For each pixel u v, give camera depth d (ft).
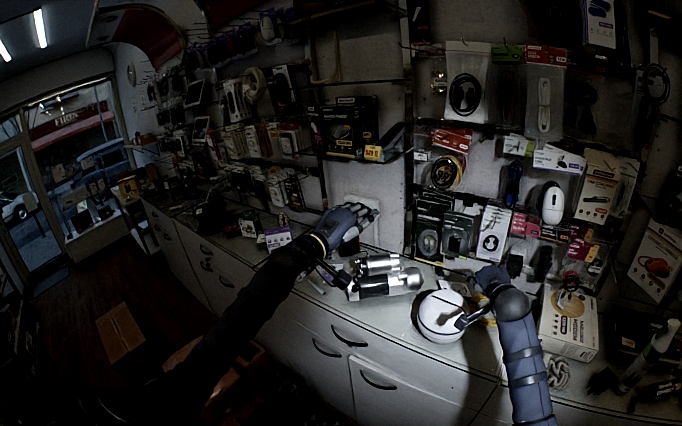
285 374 4.323
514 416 1.044
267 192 5.221
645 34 1.010
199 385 1.306
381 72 2.851
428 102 2.696
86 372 4.851
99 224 10.476
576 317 1.999
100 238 10.535
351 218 1.845
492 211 2.567
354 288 2.763
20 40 3.663
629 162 1.487
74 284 8.413
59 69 7.393
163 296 7.890
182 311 7.279
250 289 1.475
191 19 4.569
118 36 4.860
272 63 3.738
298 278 1.540
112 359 4.066
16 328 4.091
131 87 8.770
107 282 8.580
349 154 2.952
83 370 4.882
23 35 3.564
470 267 3.220
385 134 3.050
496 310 1.408
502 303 1.381
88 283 8.502
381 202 3.669
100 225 10.428
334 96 3.376
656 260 1.392
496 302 1.430
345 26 2.815
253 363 4.620
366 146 2.870
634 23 1.040
